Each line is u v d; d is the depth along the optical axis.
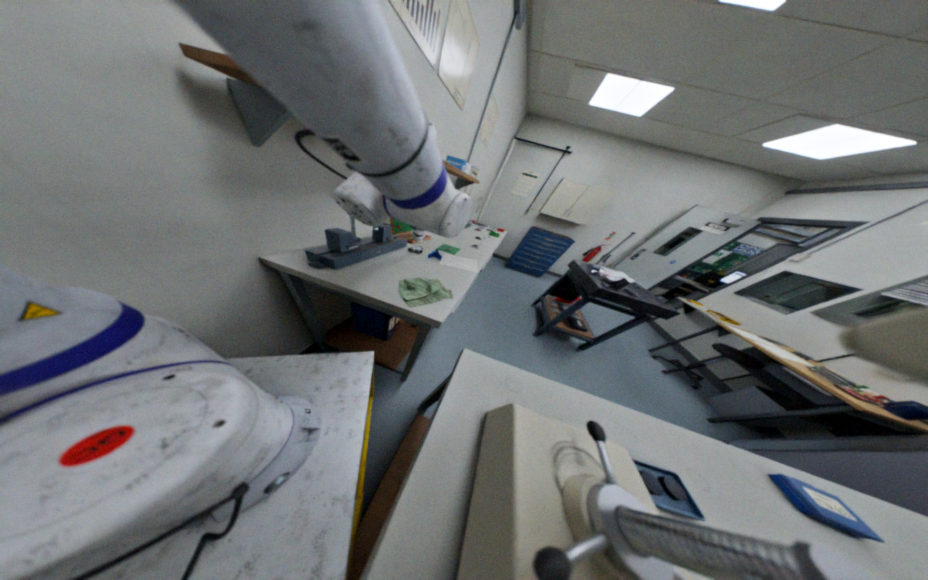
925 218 1.429
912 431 1.021
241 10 0.080
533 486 0.212
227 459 0.169
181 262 0.456
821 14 0.839
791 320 1.726
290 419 0.282
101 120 0.295
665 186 2.554
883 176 1.717
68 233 0.320
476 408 0.392
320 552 0.252
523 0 1.021
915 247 1.401
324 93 0.113
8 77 0.236
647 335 2.581
